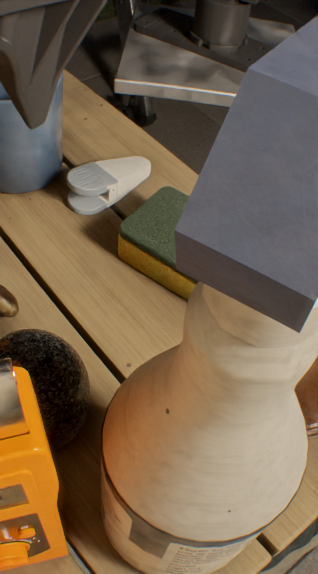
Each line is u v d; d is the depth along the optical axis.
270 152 0.087
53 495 0.199
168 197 0.428
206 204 0.091
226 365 0.148
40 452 0.164
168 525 0.199
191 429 0.179
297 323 0.096
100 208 0.455
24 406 0.172
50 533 0.241
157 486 0.194
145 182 0.485
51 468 0.177
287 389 0.158
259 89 0.087
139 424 0.199
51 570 0.283
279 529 0.307
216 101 0.566
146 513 0.202
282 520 0.311
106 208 0.461
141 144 0.518
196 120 1.817
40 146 0.430
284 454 0.192
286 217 0.087
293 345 0.146
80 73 1.955
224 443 0.177
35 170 0.446
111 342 0.381
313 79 0.088
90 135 0.522
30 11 0.208
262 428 0.175
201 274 0.102
